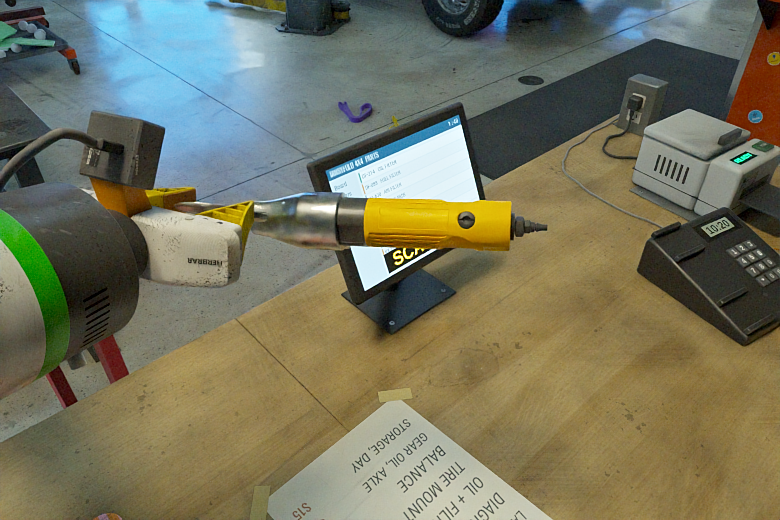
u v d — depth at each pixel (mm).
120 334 2210
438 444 734
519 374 821
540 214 1129
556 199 1170
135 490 687
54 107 3790
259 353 853
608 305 930
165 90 4000
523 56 4488
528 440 738
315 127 3557
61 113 3720
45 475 702
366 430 750
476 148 3333
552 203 1159
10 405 1956
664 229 944
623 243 1057
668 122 1154
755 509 667
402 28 5020
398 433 746
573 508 668
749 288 907
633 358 844
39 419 1912
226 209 449
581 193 1188
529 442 736
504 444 734
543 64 4357
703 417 764
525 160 3224
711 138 1101
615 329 889
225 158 3261
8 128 1625
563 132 3485
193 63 4392
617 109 3732
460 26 4726
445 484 691
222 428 753
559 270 998
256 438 742
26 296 286
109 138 372
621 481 694
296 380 815
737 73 2923
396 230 464
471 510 666
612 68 4278
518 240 1065
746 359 842
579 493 683
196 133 3499
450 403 783
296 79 4145
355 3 5608
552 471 705
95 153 375
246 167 3183
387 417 765
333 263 2537
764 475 700
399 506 670
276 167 3182
